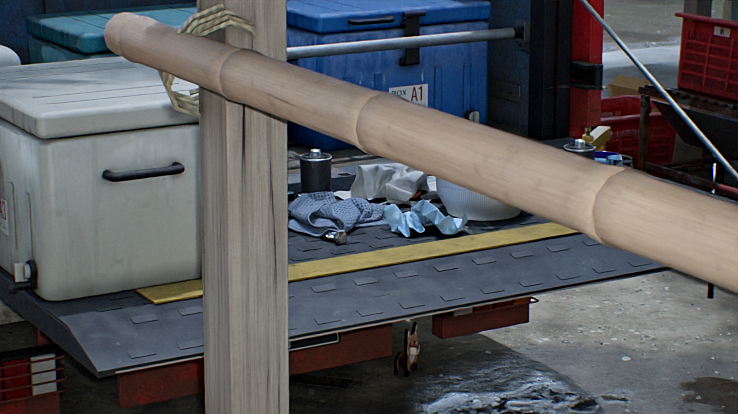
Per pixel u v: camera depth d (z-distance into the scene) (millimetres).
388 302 3460
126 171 3372
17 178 3417
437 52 4817
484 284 3579
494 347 5330
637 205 1345
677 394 4923
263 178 2221
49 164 3289
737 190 4201
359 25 4667
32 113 3292
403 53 4760
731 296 5848
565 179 1427
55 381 4221
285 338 2293
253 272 2244
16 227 3464
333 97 1773
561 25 4790
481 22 4879
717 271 1267
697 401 4867
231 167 2193
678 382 5020
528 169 1470
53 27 4430
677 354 5263
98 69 3736
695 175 7619
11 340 5402
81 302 3358
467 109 4908
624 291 5906
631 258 3771
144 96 3428
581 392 4940
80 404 4851
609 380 5037
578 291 5907
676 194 1329
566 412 4785
